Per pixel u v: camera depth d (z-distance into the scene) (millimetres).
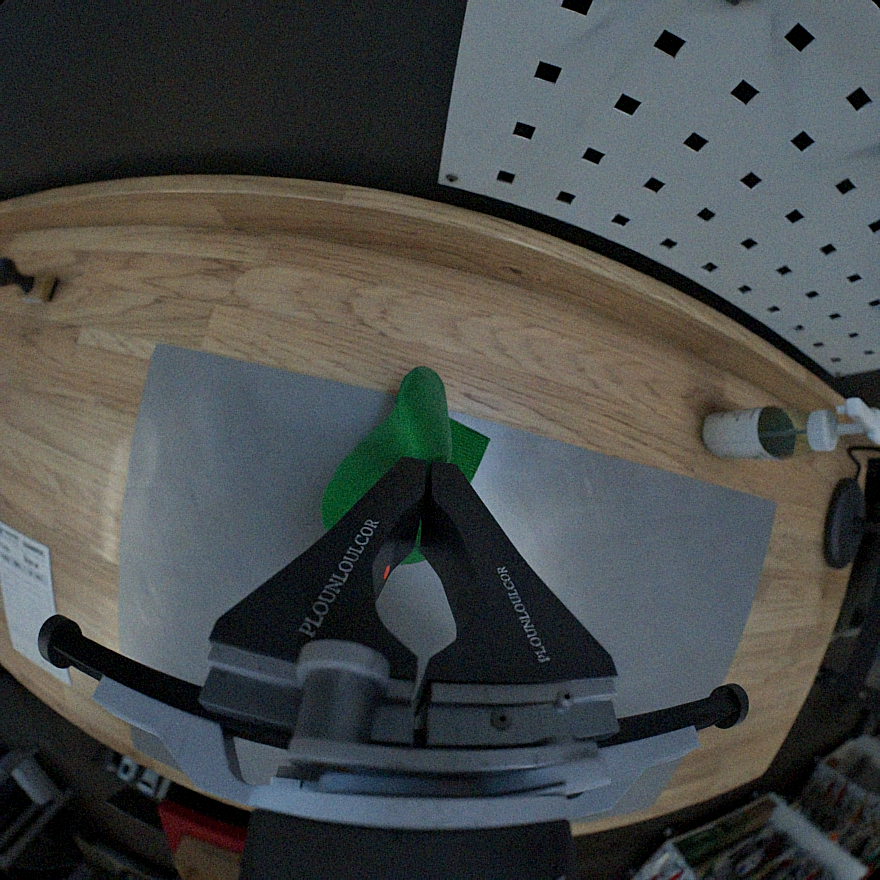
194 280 259
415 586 266
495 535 99
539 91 112
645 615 284
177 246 258
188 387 255
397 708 55
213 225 256
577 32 77
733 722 57
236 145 189
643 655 282
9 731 802
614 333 292
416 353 274
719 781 292
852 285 125
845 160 64
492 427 277
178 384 254
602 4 61
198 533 251
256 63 118
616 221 203
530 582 85
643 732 57
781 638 306
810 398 272
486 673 62
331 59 120
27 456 231
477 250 245
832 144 62
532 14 74
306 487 261
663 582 287
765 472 306
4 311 228
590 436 285
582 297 270
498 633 71
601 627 279
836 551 298
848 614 506
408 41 108
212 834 611
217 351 259
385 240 256
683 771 286
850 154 59
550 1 66
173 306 256
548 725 55
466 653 66
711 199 135
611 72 90
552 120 127
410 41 108
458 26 96
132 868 751
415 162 200
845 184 83
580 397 286
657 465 291
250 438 259
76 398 242
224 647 56
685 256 190
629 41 73
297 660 57
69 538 235
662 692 284
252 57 114
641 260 239
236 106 151
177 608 245
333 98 149
